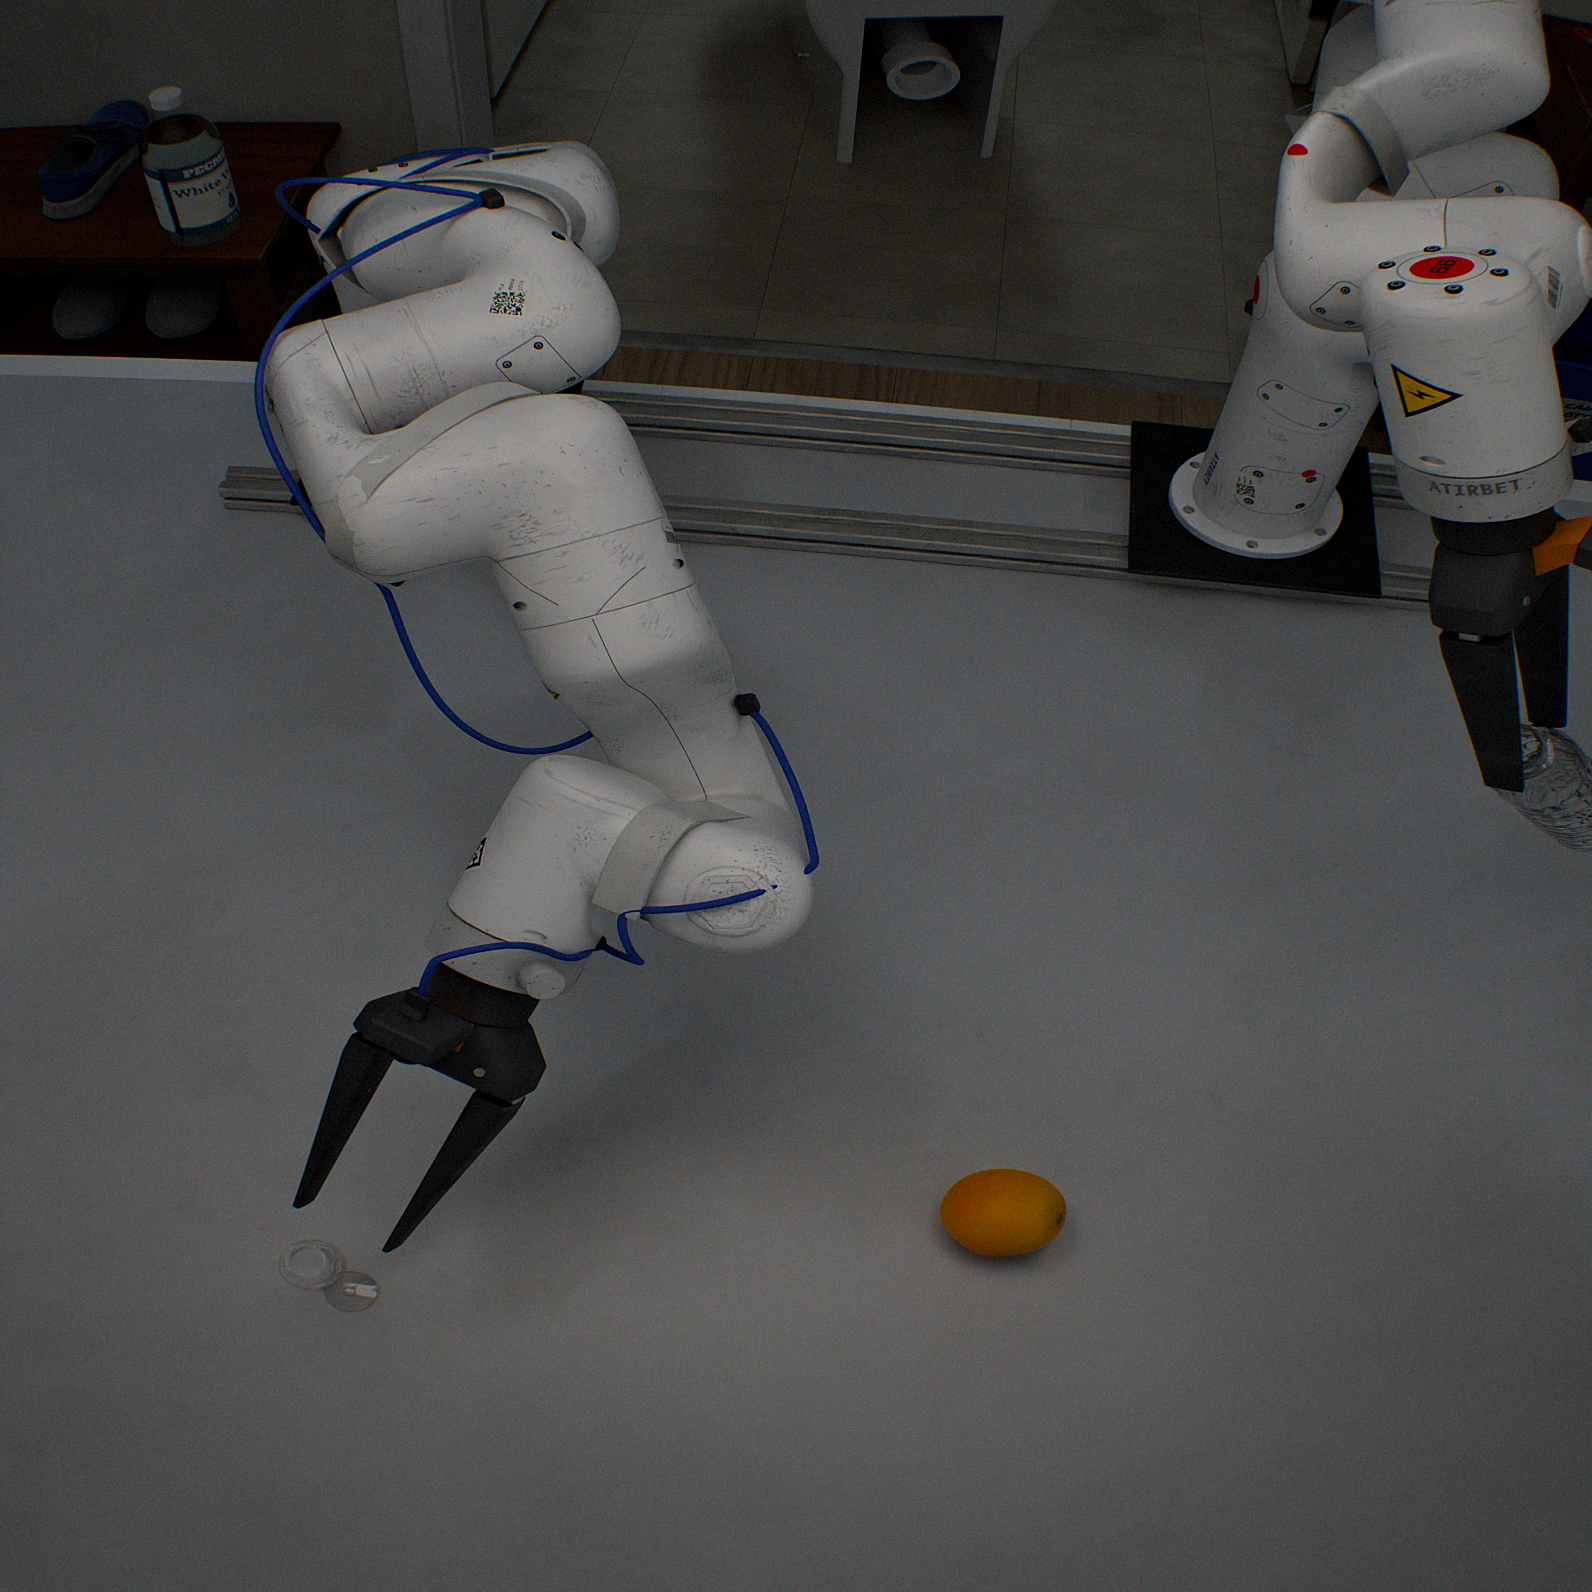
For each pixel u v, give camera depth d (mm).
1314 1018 1173
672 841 869
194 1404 1001
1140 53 2926
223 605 1336
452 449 828
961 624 1344
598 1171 1102
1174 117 2813
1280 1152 1119
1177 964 1194
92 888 1199
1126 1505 986
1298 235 776
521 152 1127
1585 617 1370
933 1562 963
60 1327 1023
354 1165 1097
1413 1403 1022
